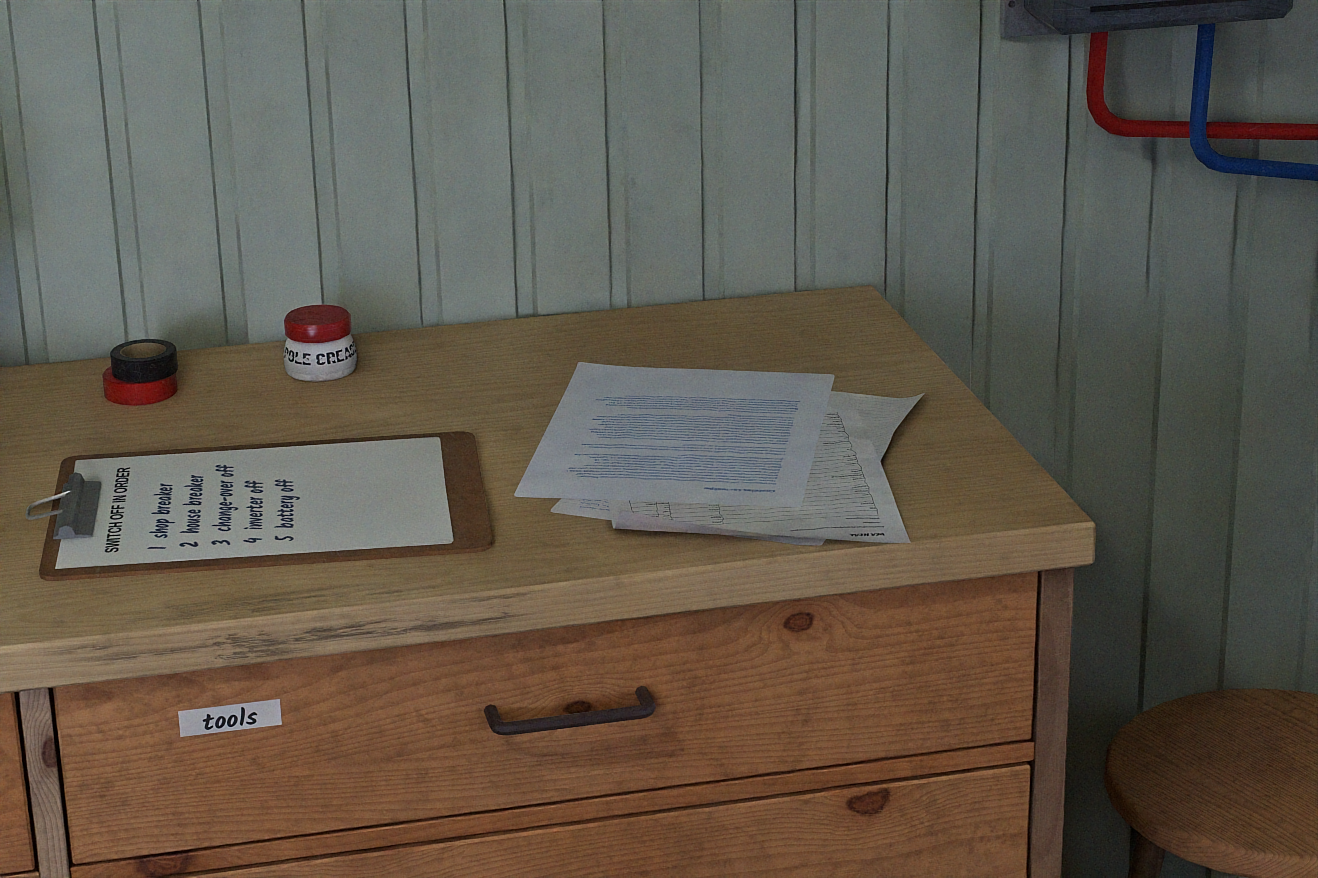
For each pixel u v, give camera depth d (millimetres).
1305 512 2702
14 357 2342
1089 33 2457
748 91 2403
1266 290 2593
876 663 2011
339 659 1911
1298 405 2647
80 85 2269
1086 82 2475
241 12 2277
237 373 2307
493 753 1966
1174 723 2503
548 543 1975
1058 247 2527
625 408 2213
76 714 1881
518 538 1985
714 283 2470
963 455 2112
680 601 1938
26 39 2246
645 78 2377
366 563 1950
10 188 2295
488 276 2412
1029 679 2046
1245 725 2497
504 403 2232
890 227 2489
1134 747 2463
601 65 2364
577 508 2031
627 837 2017
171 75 2283
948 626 2013
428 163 2369
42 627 1864
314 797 1946
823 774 2038
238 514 2023
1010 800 2082
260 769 1929
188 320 2364
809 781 2037
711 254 2459
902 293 2512
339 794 1950
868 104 2433
